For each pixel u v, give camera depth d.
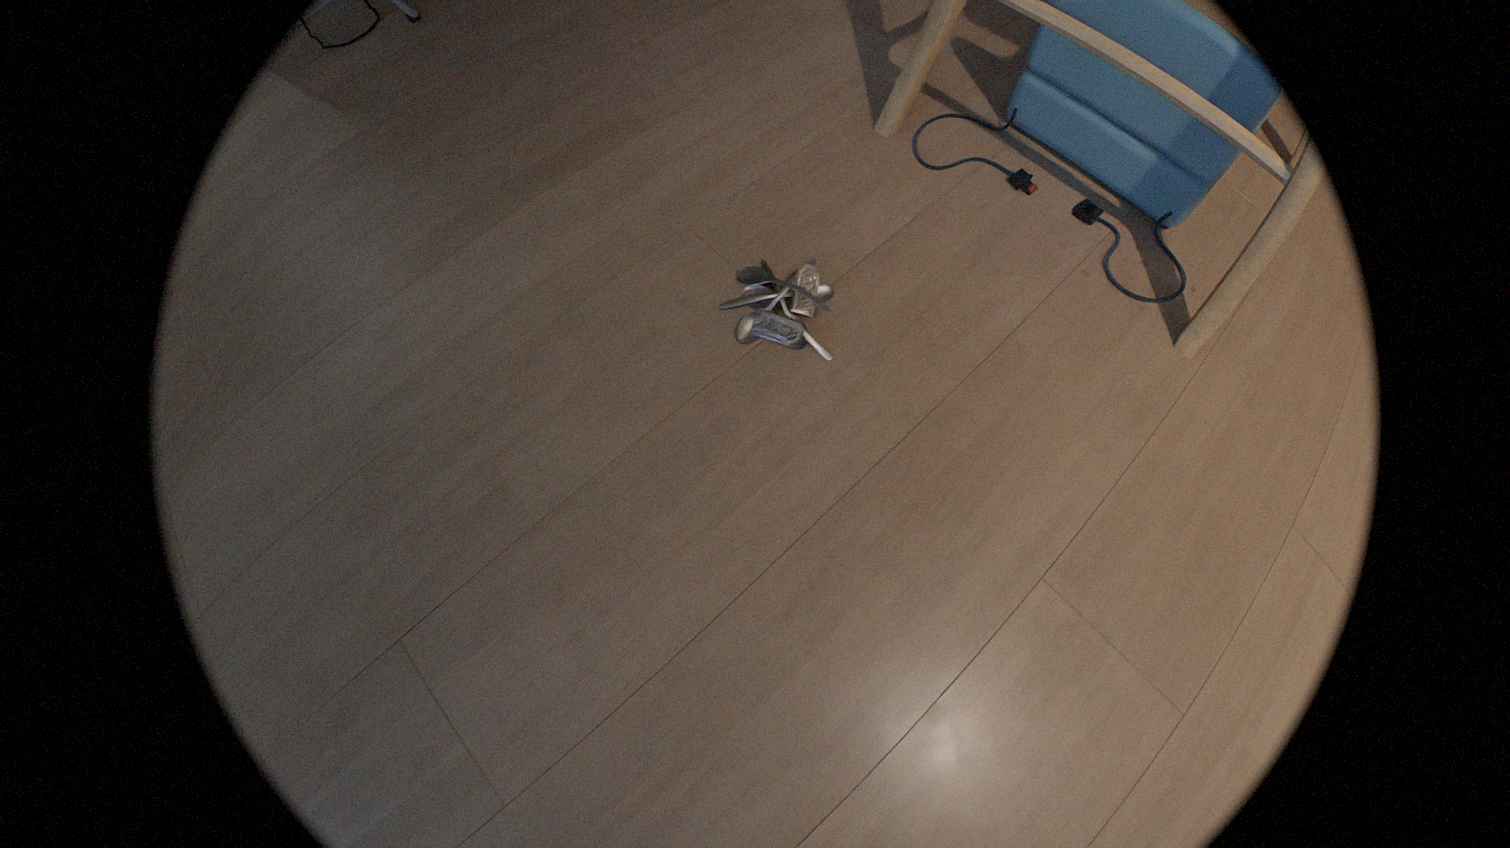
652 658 0.486
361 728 0.457
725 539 0.528
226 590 0.506
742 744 0.456
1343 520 0.514
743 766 0.449
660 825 0.430
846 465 0.556
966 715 0.461
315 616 0.499
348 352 0.623
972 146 0.739
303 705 0.463
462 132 0.776
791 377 0.597
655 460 0.561
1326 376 0.589
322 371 0.613
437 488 0.552
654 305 0.638
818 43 0.841
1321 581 0.490
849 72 0.808
